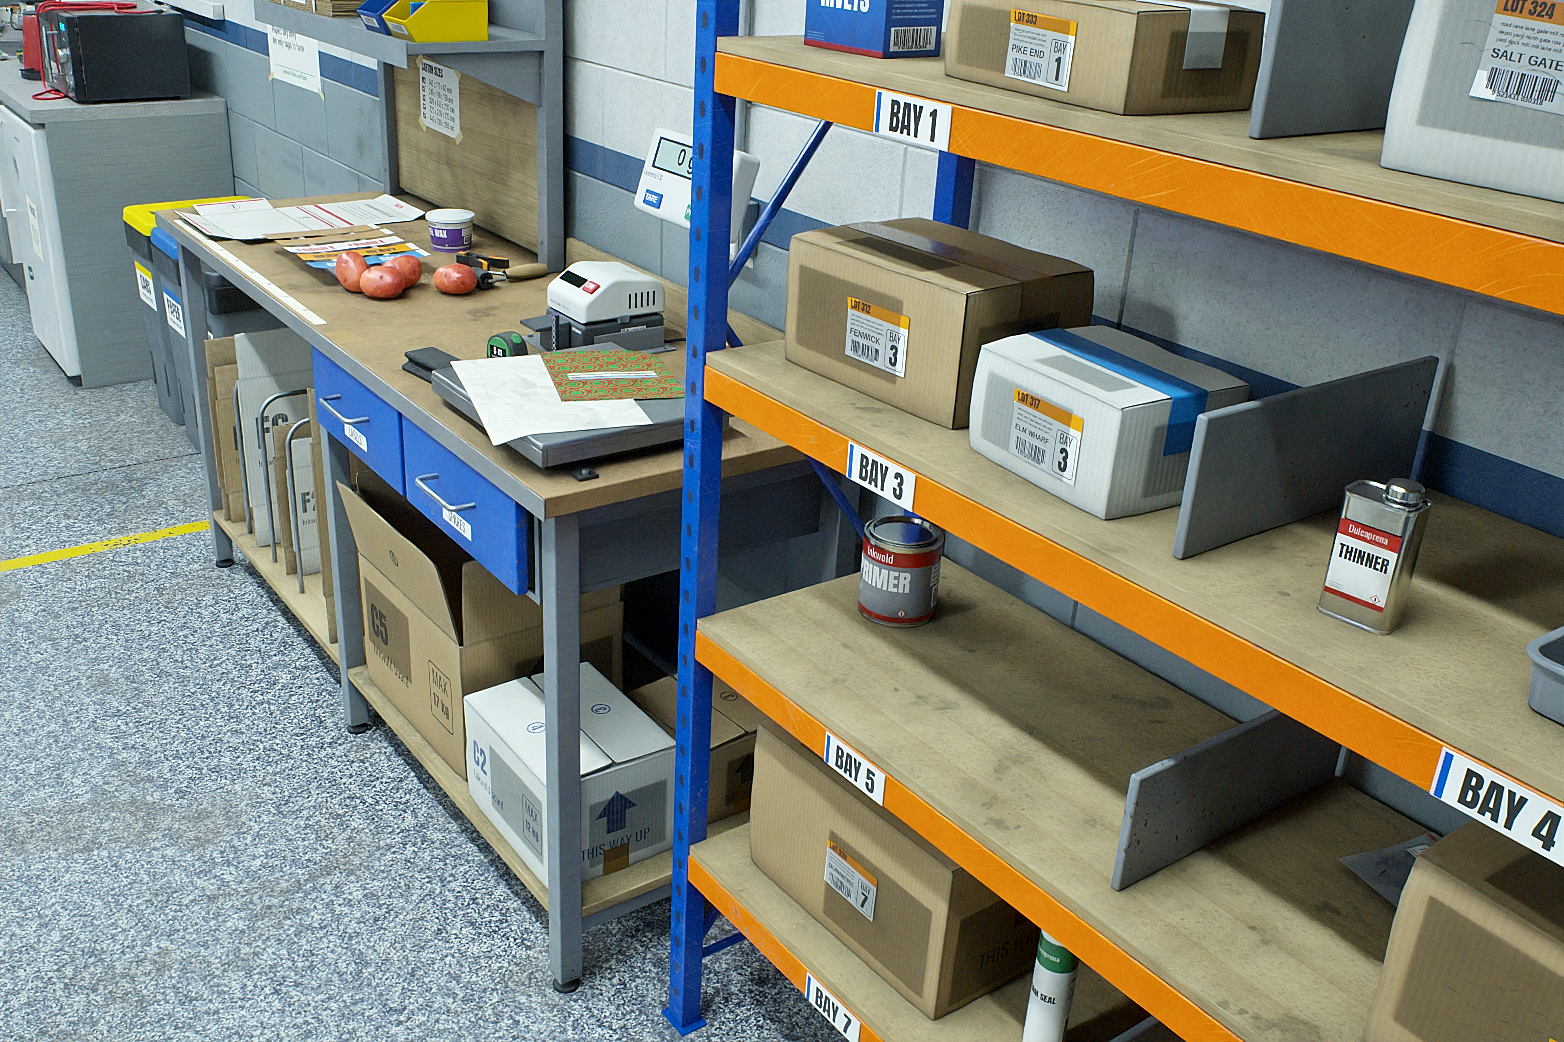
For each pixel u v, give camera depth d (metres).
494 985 2.341
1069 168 1.265
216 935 2.410
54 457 4.219
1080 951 1.468
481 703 2.435
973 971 1.829
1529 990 1.131
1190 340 1.762
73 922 2.417
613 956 2.419
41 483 4.045
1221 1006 1.330
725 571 2.759
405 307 2.679
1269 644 1.199
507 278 2.862
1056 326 1.642
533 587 2.100
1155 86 1.243
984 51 1.368
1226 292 1.704
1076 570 1.361
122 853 2.591
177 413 4.479
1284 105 1.164
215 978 2.318
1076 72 1.273
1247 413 1.295
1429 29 1.019
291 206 3.382
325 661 3.244
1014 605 2.052
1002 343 1.507
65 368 4.734
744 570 2.703
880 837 1.821
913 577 1.942
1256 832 1.583
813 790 1.920
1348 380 1.382
